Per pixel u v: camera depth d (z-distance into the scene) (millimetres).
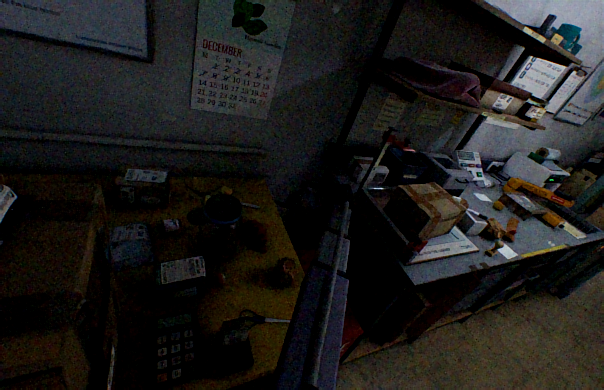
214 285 809
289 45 998
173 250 858
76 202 403
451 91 952
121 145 995
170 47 864
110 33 783
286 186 1446
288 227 1675
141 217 919
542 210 1658
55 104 844
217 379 629
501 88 1127
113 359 479
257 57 979
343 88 1200
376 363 1537
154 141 1017
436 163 1395
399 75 1070
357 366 1490
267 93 1078
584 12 1473
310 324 490
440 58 1299
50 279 310
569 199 1592
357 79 1198
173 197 1038
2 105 798
